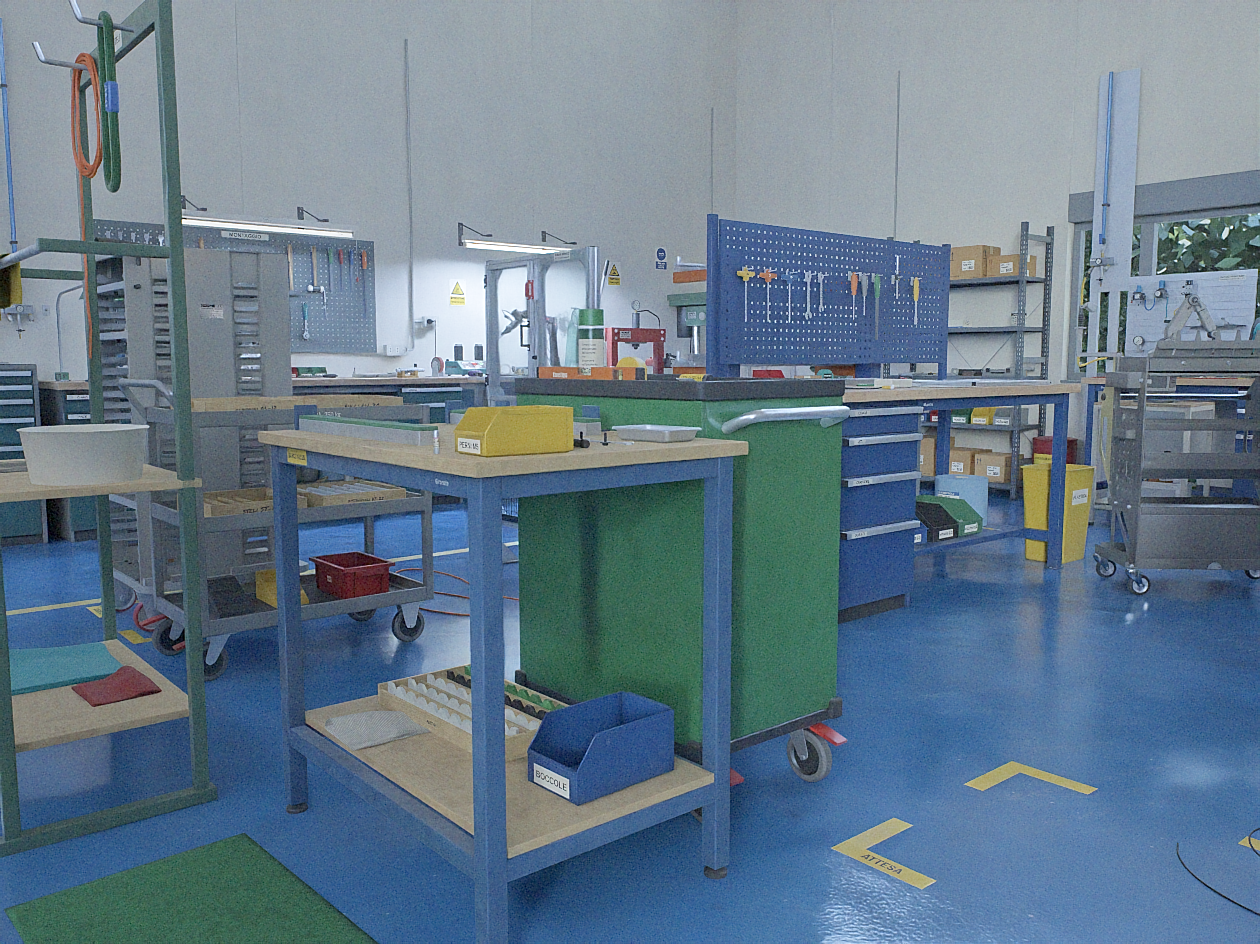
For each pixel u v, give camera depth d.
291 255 7.139
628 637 2.323
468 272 8.110
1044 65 7.504
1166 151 6.901
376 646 3.639
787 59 9.340
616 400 2.296
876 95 8.634
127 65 6.415
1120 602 4.287
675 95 9.349
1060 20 7.390
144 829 2.216
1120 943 1.778
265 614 3.295
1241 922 1.844
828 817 2.270
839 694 3.108
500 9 8.100
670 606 2.205
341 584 3.609
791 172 9.398
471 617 1.621
